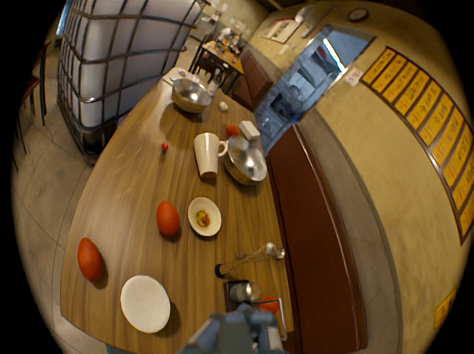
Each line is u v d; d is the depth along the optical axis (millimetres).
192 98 666
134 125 392
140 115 426
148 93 502
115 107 682
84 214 186
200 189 456
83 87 362
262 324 95
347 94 861
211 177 487
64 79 312
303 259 764
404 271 307
